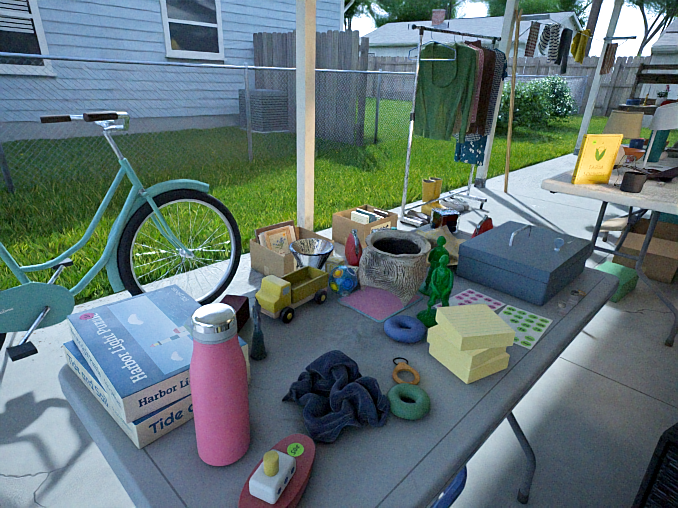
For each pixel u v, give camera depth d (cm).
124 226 200.8
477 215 414.3
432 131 366.9
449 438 64.8
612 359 210.2
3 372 186.2
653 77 659.5
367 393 67.3
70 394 71.4
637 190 203.9
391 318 90.8
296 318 93.7
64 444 152.9
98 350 66.7
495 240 116.5
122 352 66.4
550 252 109.9
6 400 171.5
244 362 56.2
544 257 106.8
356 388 67.4
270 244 284.5
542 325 94.8
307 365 79.1
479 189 508.0
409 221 362.3
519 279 104.3
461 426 67.1
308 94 286.1
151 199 201.7
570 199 479.5
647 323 242.4
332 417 64.2
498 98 476.8
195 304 80.1
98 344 68.1
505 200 467.2
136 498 55.5
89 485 138.8
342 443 63.1
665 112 244.9
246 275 277.6
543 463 152.5
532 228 126.7
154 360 64.8
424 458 61.3
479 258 110.2
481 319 79.8
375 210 347.2
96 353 66.0
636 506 114.1
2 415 164.5
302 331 89.2
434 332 80.4
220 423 55.5
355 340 86.9
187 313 77.2
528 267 102.0
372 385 69.3
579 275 119.8
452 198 441.0
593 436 165.1
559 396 184.3
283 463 52.5
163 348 67.6
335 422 62.9
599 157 215.4
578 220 410.4
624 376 198.8
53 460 147.0
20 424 160.7
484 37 373.5
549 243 115.8
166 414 62.6
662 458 106.6
